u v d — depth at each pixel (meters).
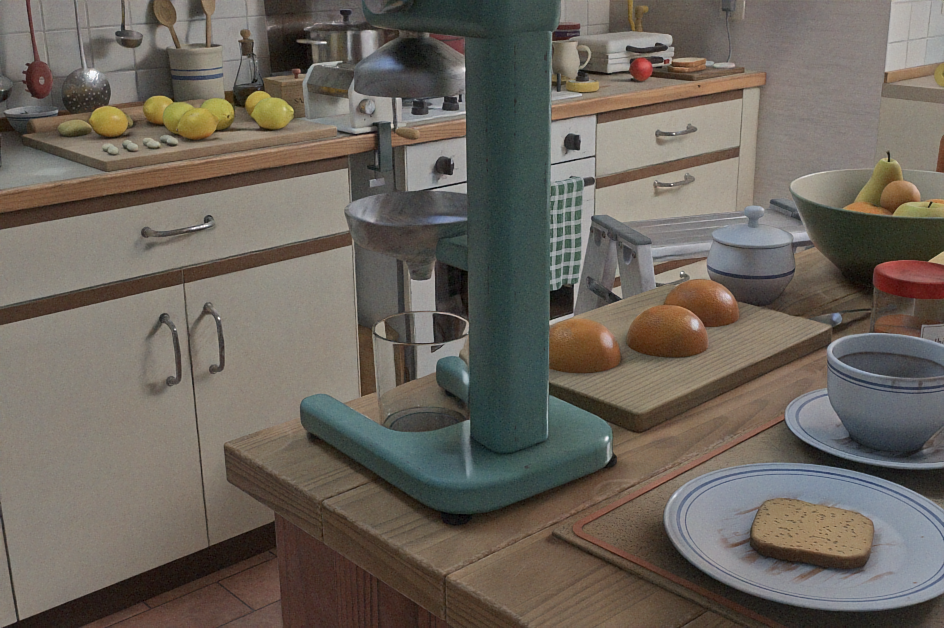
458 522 0.802
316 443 0.932
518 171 0.775
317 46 2.765
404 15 0.802
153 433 2.241
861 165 3.111
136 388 2.194
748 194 3.375
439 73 0.821
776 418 0.954
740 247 1.215
